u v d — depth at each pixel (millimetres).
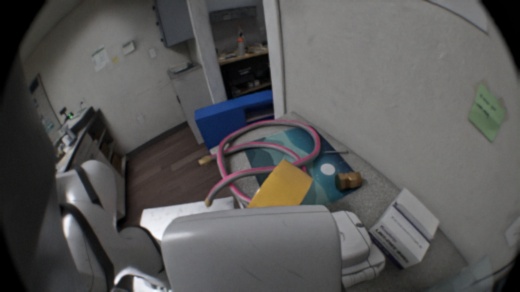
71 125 918
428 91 195
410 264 194
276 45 489
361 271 102
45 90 616
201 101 1718
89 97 1219
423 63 175
